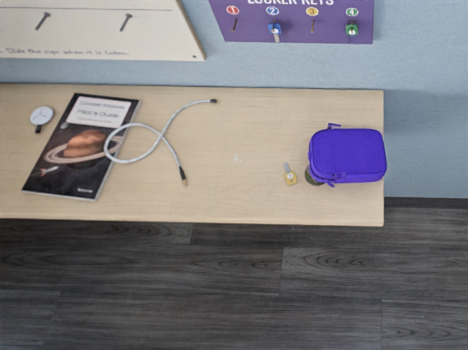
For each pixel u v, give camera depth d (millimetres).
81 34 970
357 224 993
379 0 895
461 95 1183
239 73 1120
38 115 1105
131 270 1784
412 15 930
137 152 1067
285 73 1116
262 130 1097
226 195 1011
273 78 1135
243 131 1096
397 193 1806
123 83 1170
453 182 1694
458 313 1703
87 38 982
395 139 1405
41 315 1699
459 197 1829
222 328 1676
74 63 1100
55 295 1736
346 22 922
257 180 1030
